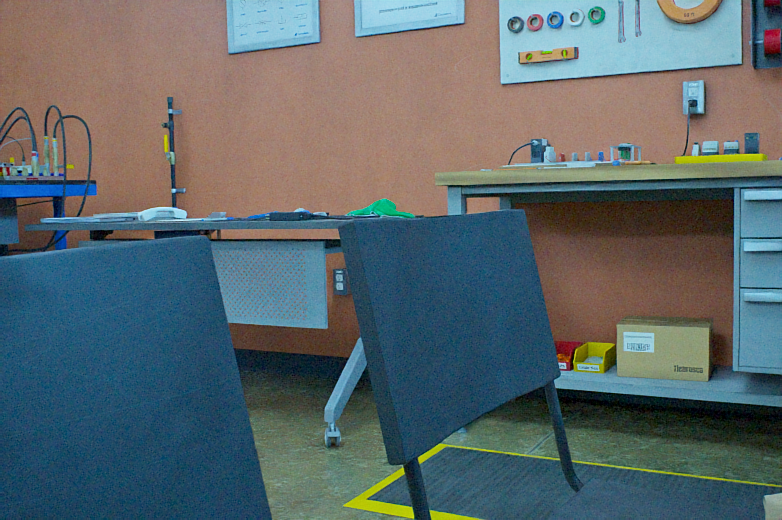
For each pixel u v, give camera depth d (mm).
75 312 423
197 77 4089
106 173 4435
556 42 3218
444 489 2319
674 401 3128
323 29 3727
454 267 953
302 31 3773
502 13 3312
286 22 3810
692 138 3026
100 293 437
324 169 3784
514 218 1087
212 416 484
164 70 4186
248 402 3427
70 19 4476
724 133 2972
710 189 2917
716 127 2983
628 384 2735
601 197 3102
